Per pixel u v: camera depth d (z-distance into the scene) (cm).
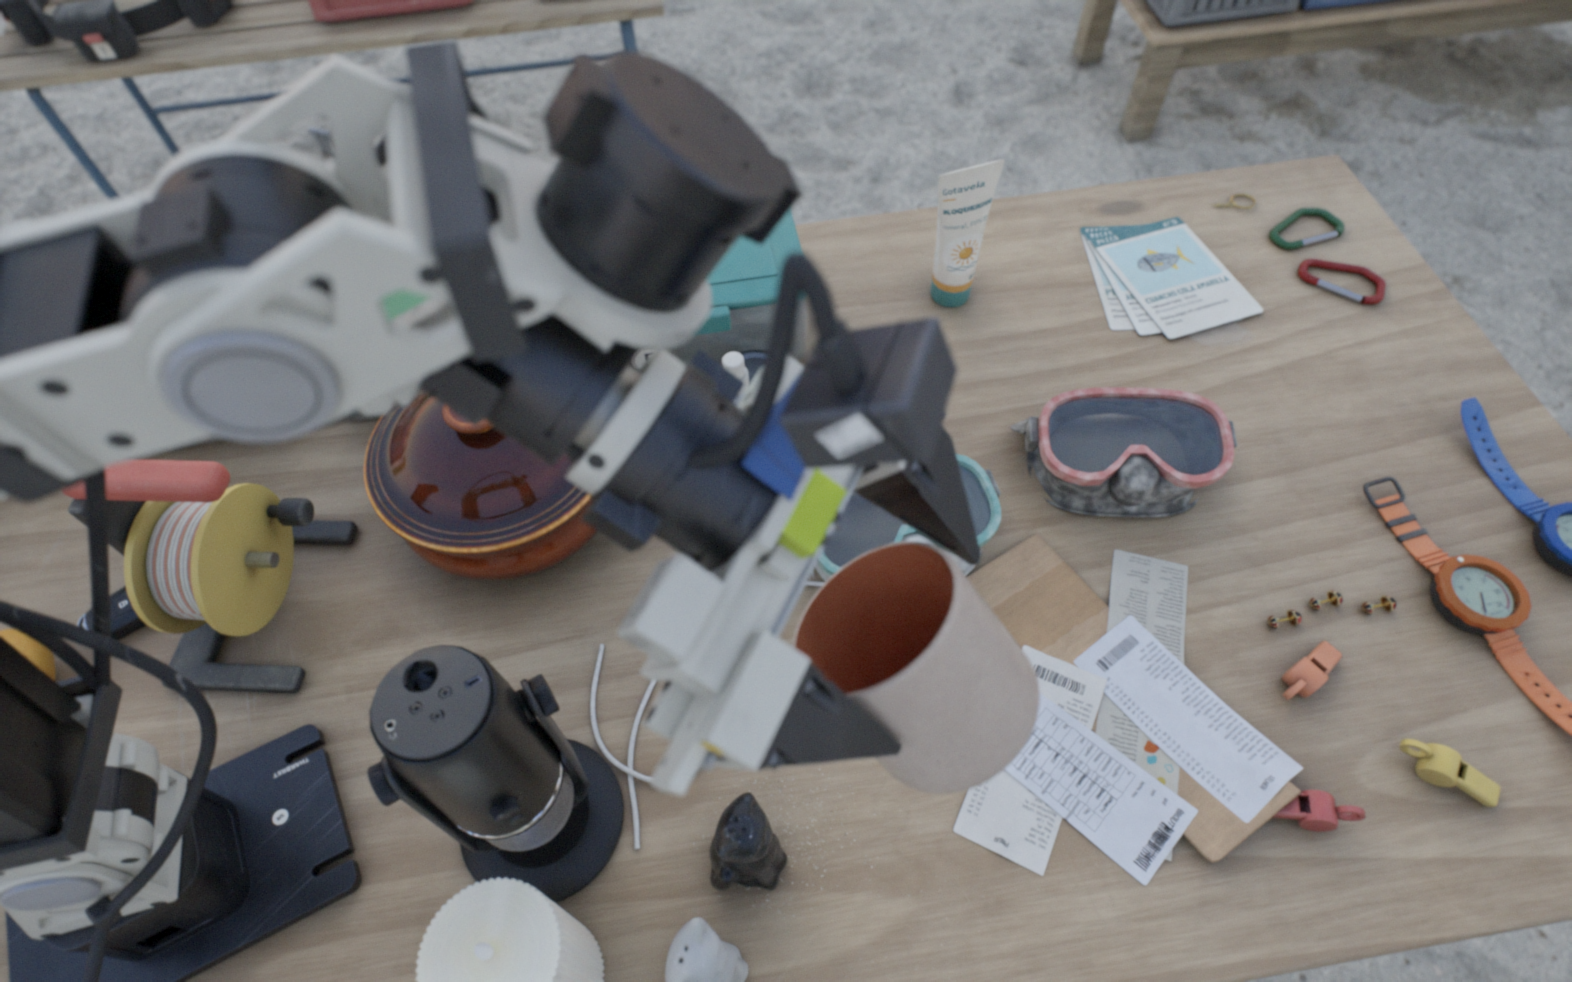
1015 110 229.5
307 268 22.2
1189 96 230.5
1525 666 66.9
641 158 24.2
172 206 23.2
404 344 24.9
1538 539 71.8
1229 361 84.6
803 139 225.5
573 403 29.8
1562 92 226.7
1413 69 234.1
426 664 45.6
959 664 34.4
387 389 26.1
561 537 70.1
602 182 25.2
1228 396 82.3
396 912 60.2
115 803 48.5
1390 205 205.3
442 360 25.8
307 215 25.7
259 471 80.9
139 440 26.0
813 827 62.4
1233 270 91.3
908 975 57.2
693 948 48.9
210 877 56.2
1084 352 85.8
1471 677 66.9
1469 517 74.4
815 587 72.7
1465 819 61.3
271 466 81.2
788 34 252.3
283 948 59.2
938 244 84.1
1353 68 235.1
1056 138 222.6
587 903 60.1
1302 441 79.2
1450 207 204.3
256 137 26.4
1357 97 228.2
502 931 47.9
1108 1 226.1
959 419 81.7
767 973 57.5
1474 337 85.3
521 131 231.0
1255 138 220.2
